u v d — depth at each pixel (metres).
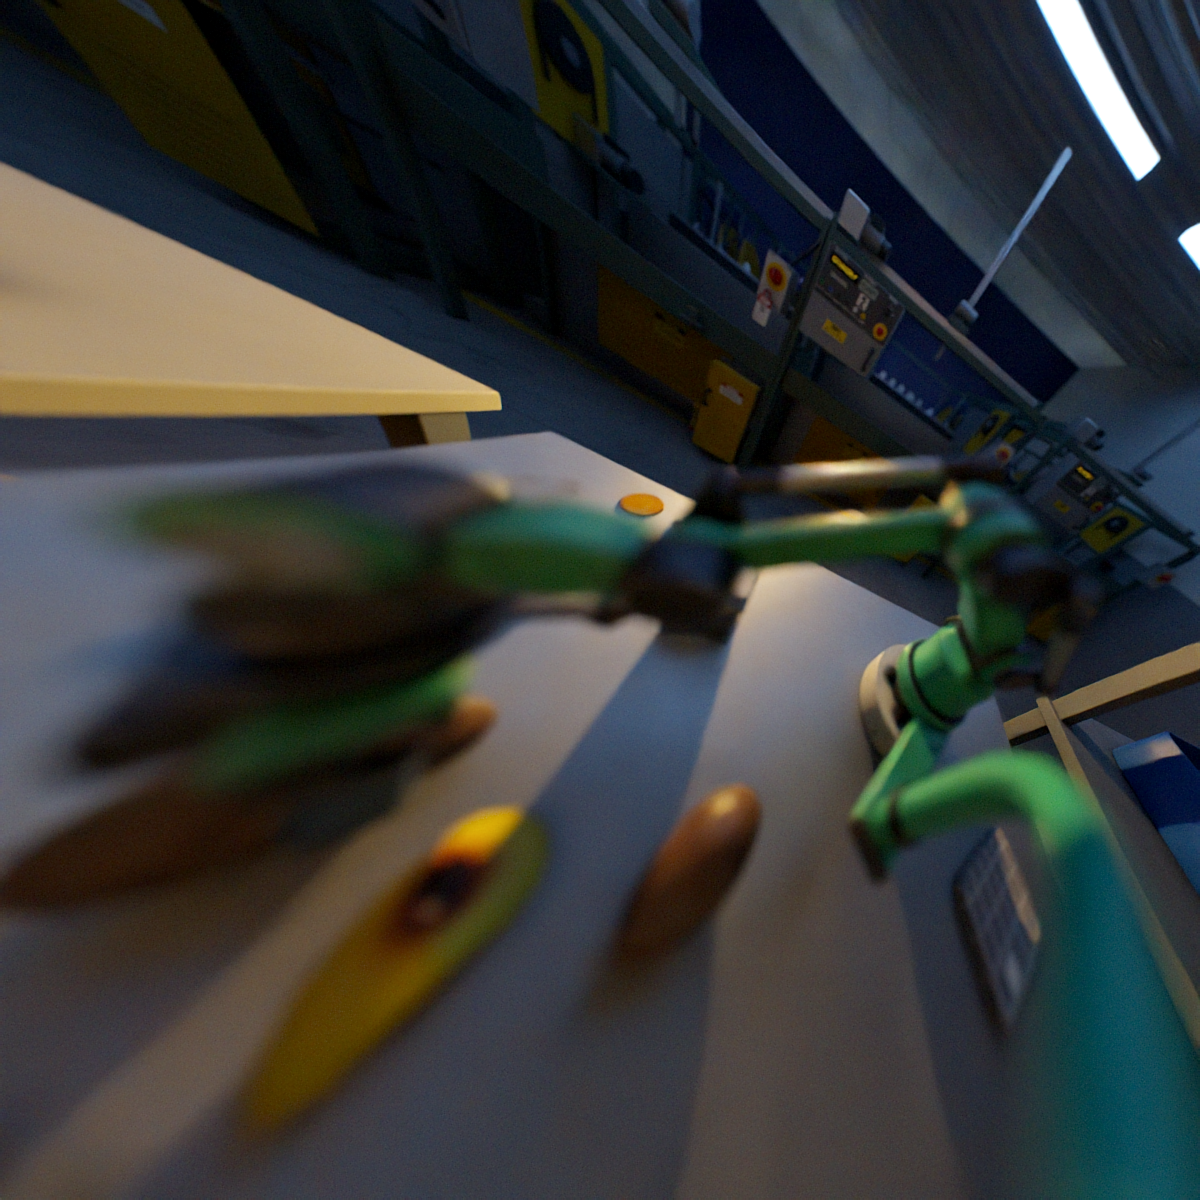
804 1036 0.202
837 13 2.728
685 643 0.308
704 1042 0.184
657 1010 0.182
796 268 4.399
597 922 0.187
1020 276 3.780
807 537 0.168
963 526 0.171
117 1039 0.147
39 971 0.150
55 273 0.320
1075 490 1.698
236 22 1.202
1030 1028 0.268
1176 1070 0.061
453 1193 0.150
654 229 1.966
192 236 1.237
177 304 0.339
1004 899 0.301
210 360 0.316
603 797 0.214
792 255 3.453
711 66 3.589
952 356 4.900
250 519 0.093
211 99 1.262
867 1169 0.194
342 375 0.354
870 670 0.390
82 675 0.185
